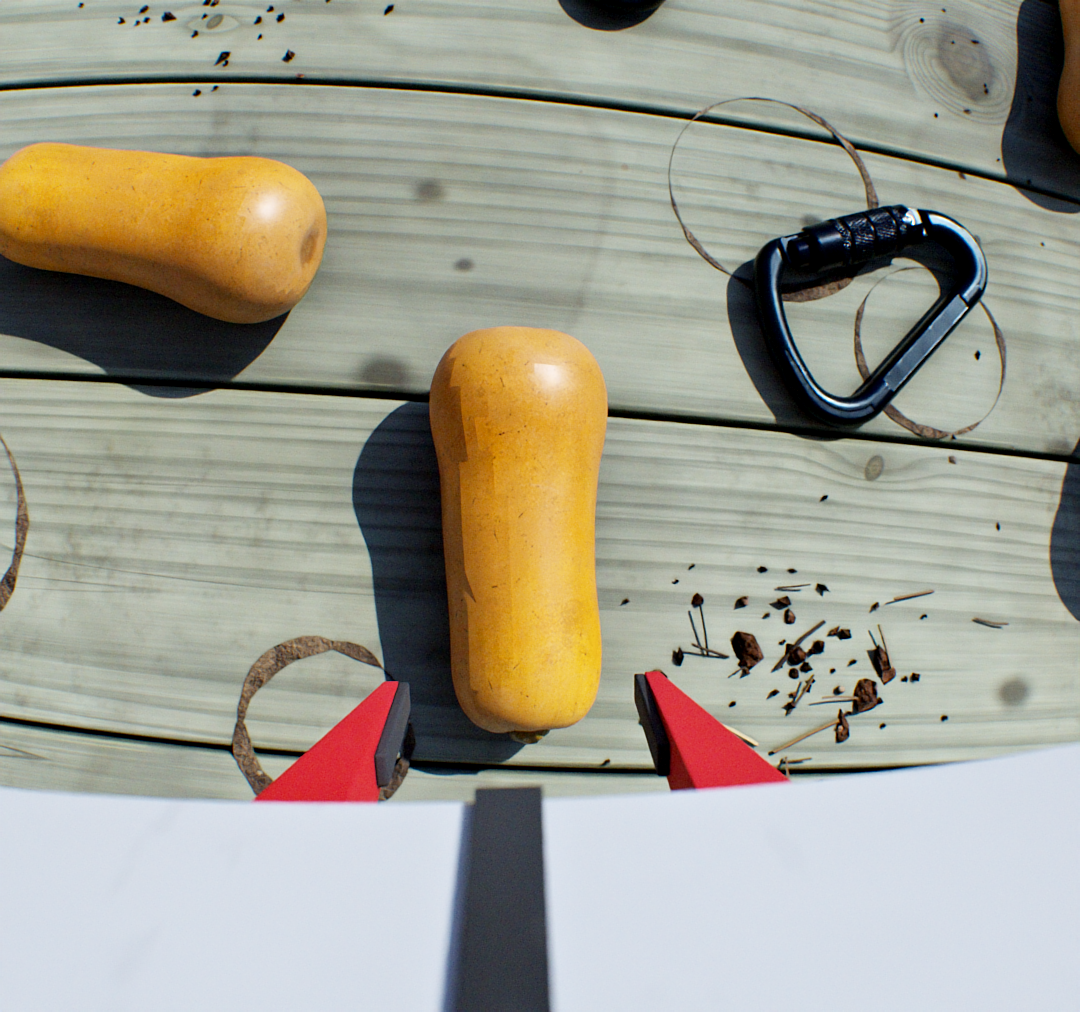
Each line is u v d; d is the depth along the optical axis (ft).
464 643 0.949
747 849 0.198
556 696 0.927
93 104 1.103
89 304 1.068
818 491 1.142
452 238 1.132
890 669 1.117
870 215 1.139
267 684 1.034
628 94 1.189
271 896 0.183
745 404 1.146
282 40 1.145
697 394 1.140
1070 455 1.200
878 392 1.128
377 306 1.109
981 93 1.269
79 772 0.992
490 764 1.059
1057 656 1.153
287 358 1.088
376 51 1.157
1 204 0.927
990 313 1.209
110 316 1.069
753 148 1.199
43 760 0.988
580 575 0.952
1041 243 1.239
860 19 1.259
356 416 1.088
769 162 1.199
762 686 1.100
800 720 1.099
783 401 1.152
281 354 1.088
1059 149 1.275
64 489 1.035
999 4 1.308
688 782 0.409
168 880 0.187
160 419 1.060
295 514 1.064
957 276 1.211
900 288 1.196
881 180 1.218
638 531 1.108
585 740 1.067
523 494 0.929
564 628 0.931
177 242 0.922
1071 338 1.224
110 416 1.053
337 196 1.123
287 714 1.032
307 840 0.207
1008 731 1.130
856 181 1.212
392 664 1.054
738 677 1.098
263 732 1.026
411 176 1.137
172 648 1.026
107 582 1.027
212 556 1.046
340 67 1.148
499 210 1.144
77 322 1.063
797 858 0.192
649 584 1.101
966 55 1.277
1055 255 1.241
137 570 1.033
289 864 0.196
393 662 1.055
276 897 0.183
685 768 0.417
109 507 1.039
